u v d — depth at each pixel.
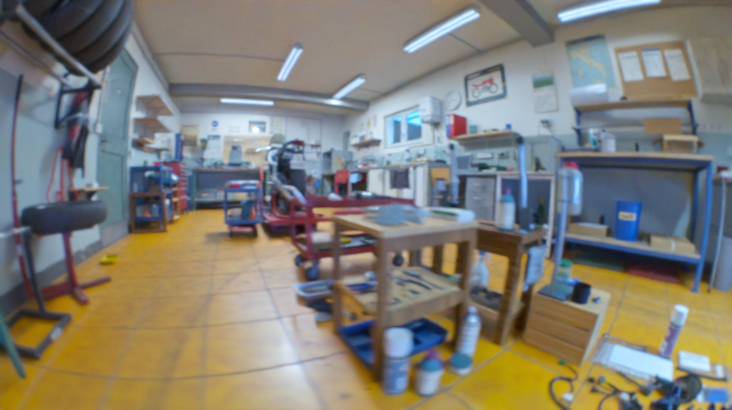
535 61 2.278
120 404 0.347
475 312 0.775
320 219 2.848
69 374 0.320
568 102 2.029
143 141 2.507
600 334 0.709
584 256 1.679
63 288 0.708
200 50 2.739
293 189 1.384
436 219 0.835
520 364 0.677
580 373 0.541
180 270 1.455
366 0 2.104
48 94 0.650
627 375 0.430
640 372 0.405
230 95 4.275
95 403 0.295
